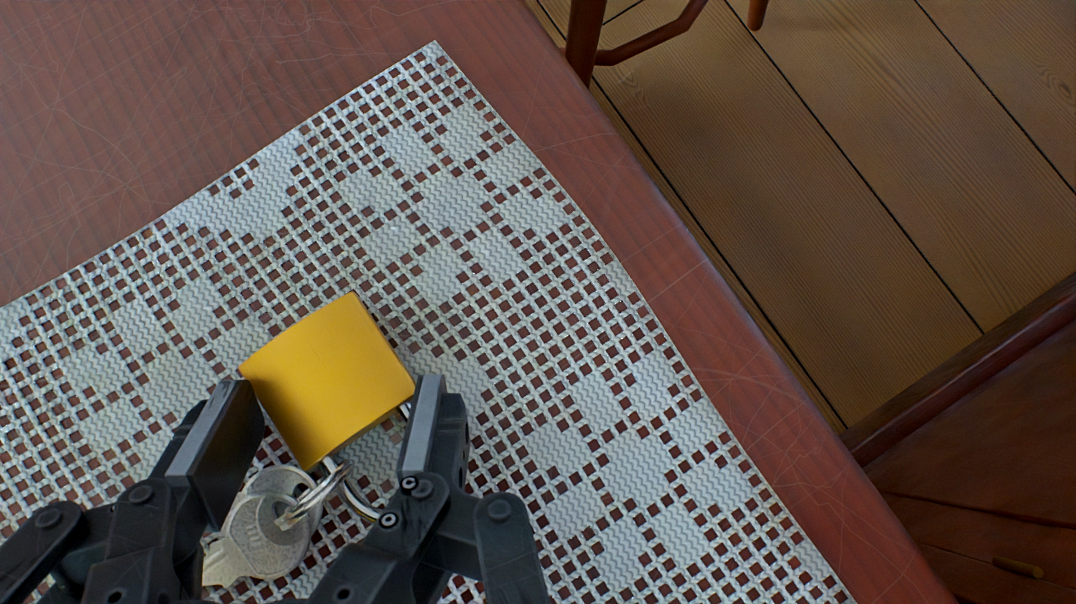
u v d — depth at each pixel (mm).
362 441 214
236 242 225
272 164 228
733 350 219
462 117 231
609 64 783
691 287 222
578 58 691
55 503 164
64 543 157
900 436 873
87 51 236
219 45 236
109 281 222
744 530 210
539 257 223
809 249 1005
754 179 1023
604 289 221
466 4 238
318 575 207
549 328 219
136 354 218
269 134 231
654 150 1031
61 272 223
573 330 219
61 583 164
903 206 1016
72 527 159
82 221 226
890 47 1057
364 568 140
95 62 235
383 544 150
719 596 206
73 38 237
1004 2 1068
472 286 222
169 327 220
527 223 225
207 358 219
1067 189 1019
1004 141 1031
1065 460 561
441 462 175
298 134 230
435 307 220
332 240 225
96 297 221
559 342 218
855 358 979
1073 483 523
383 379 205
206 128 231
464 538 156
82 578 164
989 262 1001
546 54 235
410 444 175
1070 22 1062
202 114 232
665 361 217
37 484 212
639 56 1056
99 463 213
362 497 211
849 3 1069
